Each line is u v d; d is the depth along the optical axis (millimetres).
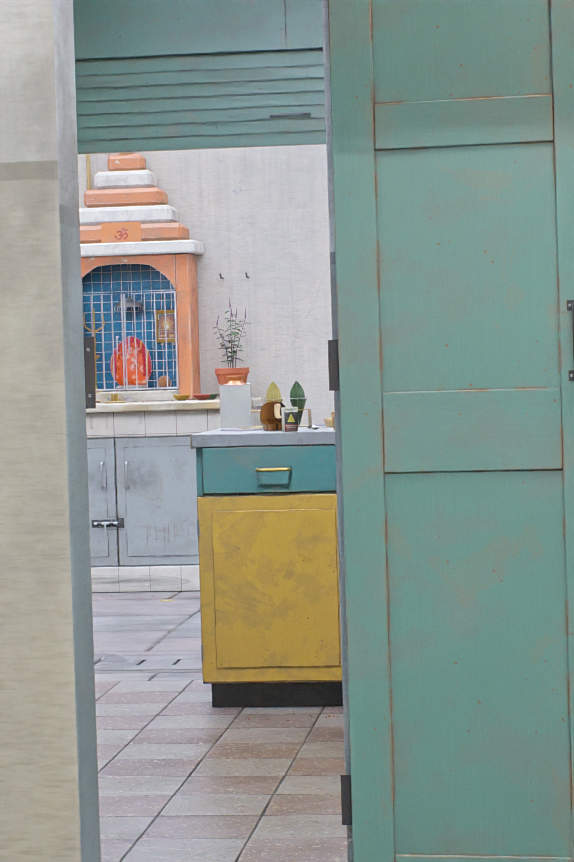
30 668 2619
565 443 3767
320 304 10989
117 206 10881
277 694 6821
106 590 10514
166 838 4954
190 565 10481
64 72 2644
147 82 7517
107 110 7554
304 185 10978
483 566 3811
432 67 3799
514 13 3766
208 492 6765
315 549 6730
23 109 2598
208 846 4853
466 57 3786
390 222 3825
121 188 10904
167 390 10854
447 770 3837
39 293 2603
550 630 3790
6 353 2610
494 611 3809
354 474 3848
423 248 3814
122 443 10487
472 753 3826
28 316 2605
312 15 7408
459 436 3806
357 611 3855
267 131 7513
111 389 10829
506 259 3784
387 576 3847
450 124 3791
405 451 3827
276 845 4841
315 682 6806
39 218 2600
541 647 3794
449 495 3819
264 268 11014
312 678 6747
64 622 2612
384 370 3836
